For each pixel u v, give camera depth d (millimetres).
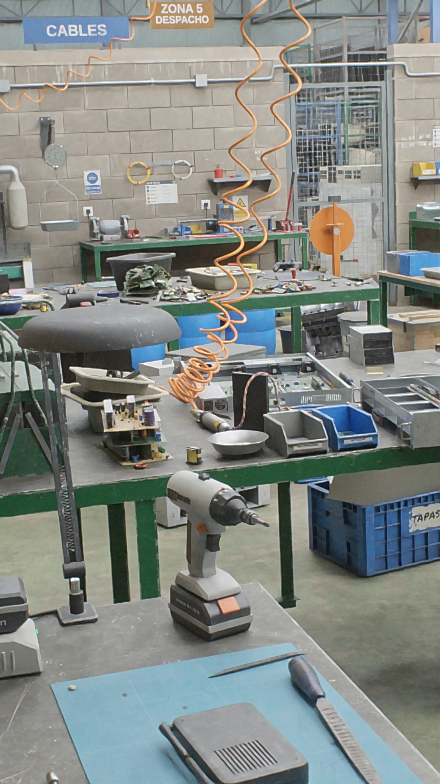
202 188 10984
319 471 2822
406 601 4147
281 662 1587
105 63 10521
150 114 10722
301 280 6408
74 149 10584
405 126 11453
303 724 1413
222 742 1318
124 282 6080
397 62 11282
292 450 2794
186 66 10738
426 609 4068
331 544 4587
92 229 10447
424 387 3244
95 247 10036
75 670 1596
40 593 4384
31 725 1446
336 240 9143
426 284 6690
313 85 11155
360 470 2853
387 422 3056
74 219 10695
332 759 1329
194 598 1689
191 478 1695
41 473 2756
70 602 1771
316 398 3369
